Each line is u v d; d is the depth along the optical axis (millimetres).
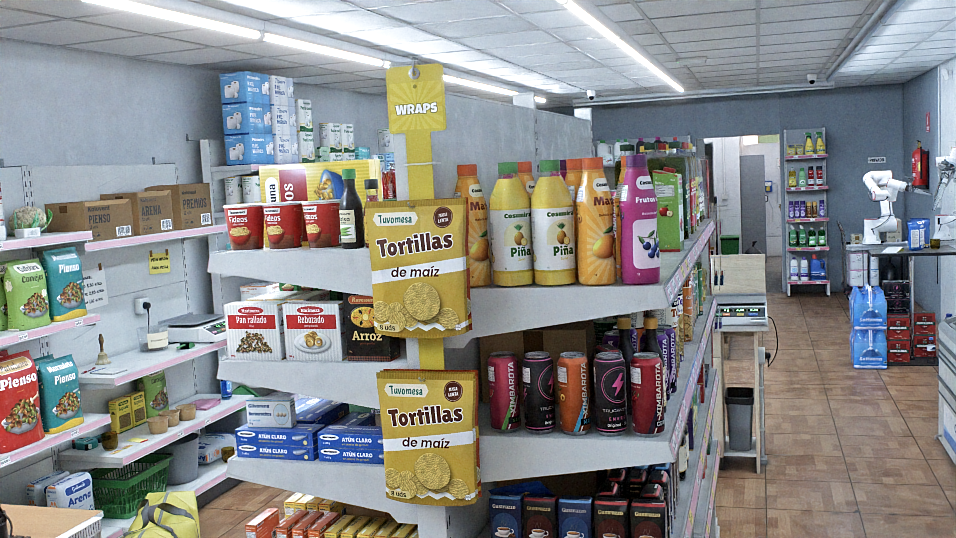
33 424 4020
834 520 4488
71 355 4316
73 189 4762
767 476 5165
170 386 5517
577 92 10190
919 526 4350
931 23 5893
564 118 3293
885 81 10895
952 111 8428
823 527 4413
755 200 15229
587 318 1856
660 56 7053
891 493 4792
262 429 2143
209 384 6195
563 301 1866
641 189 1822
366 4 4242
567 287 1862
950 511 4504
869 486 4912
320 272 2018
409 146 1895
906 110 11039
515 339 2187
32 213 4220
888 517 4482
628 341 2048
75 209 4454
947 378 5127
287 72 6764
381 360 2021
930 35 6491
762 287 5440
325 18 4552
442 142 2015
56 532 2906
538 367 1920
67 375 4223
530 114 2801
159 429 4876
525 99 2843
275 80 6242
